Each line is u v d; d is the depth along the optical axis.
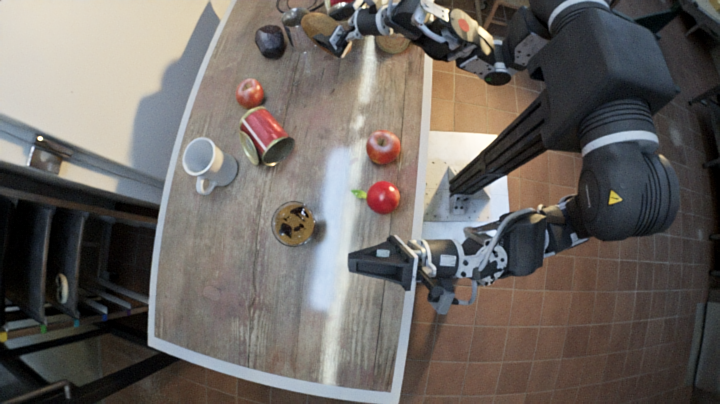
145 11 0.539
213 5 0.832
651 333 1.252
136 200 0.835
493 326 1.319
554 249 0.389
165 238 0.637
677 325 1.244
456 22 0.395
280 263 0.624
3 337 0.368
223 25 0.744
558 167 1.444
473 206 0.932
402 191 0.645
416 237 0.629
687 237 1.344
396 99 0.682
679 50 1.634
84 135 0.462
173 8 0.642
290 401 1.272
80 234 0.710
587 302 1.315
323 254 0.626
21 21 0.228
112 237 1.428
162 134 0.759
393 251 0.368
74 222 0.735
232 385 1.286
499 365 1.281
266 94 0.693
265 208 0.645
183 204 0.651
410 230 0.631
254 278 0.619
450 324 1.328
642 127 0.201
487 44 0.445
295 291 0.614
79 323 0.674
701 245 1.328
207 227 0.640
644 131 0.200
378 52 0.706
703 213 1.367
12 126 0.297
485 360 1.289
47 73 0.323
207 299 0.612
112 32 0.459
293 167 0.659
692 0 0.736
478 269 0.349
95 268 1.291
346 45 0.459
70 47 0.358
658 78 0.185
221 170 0.593
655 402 1.154
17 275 0.557
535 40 0.369
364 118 0.675
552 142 0.317
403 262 0.326
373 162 0.657
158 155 0.757
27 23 0.242
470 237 0.396
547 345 1.287
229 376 1.294
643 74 0.185
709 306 1.198
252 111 0.595
